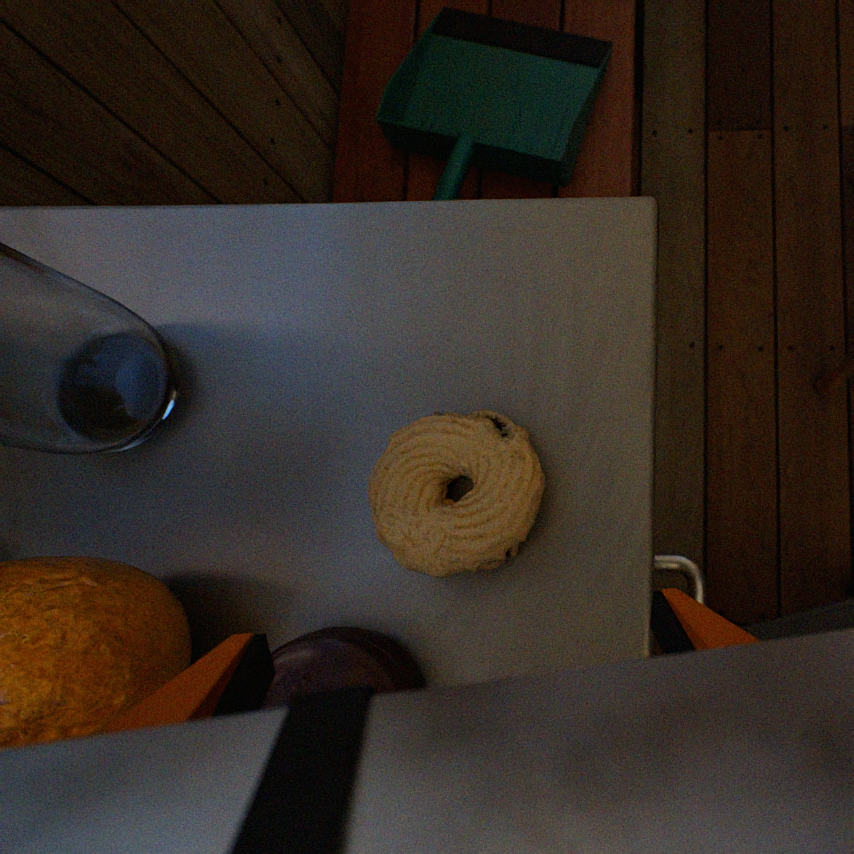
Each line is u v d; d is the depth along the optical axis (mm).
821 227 1153
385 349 211
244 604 202
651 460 201
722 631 106
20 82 402
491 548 184
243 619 202
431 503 187
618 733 53
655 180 1185
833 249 1146
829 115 1181
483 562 187
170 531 207
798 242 1151
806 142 1177
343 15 803
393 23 747
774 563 1077
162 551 206
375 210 218
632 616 194
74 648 154
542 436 204
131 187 486
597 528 198
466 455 187
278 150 670
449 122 721
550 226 213
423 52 729
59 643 152
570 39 727
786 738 53
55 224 225
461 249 214
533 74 722
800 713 56
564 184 699
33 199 411
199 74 556
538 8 737
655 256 211
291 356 213
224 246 220
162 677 173
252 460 209
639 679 60
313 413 209
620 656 193
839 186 1161
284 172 681
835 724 55
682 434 1117
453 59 731
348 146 729
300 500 206
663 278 1158
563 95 716
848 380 1115
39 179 415
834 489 1088
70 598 159
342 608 200
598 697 57
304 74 717
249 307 216
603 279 209
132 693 164
